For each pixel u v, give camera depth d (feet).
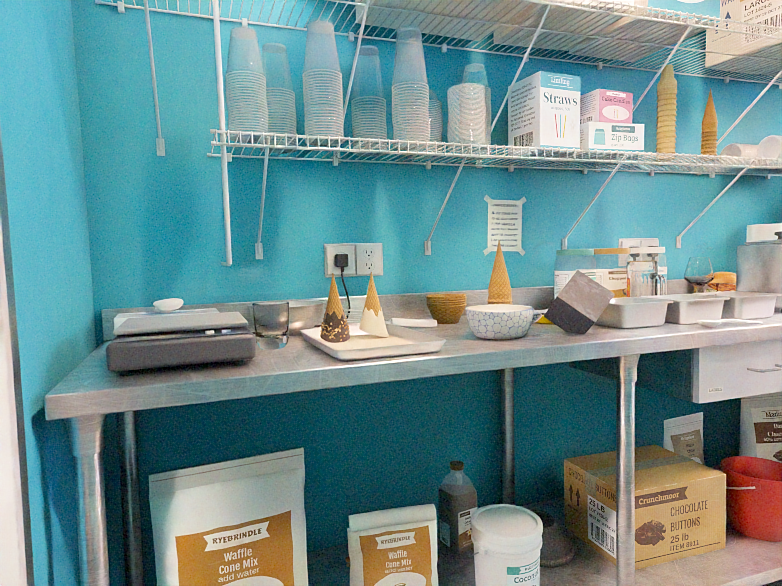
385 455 5.609
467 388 5.899
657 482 4.975
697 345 4.270
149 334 3.393
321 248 5.241
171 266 4.784
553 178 6.120
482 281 5.883
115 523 4.757
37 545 2.769
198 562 3.678
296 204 5.131
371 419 5.530
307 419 5.296
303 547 4.033
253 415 5.112
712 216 6.992
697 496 5.044
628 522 4.268
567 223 6.224
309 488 5.346
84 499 2.918
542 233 6.114
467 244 5.792
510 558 4.254
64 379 3.103
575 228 6.267
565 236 6.173
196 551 3.656
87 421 2.871
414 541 4.179
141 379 3.045
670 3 5.024
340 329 4.116
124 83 4.574
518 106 5.331
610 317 4.581
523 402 6.163
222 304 4.872
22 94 2.913
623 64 6.357
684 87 6.697
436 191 5.628
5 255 2.481
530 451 6.237
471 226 5.795
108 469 4.710
